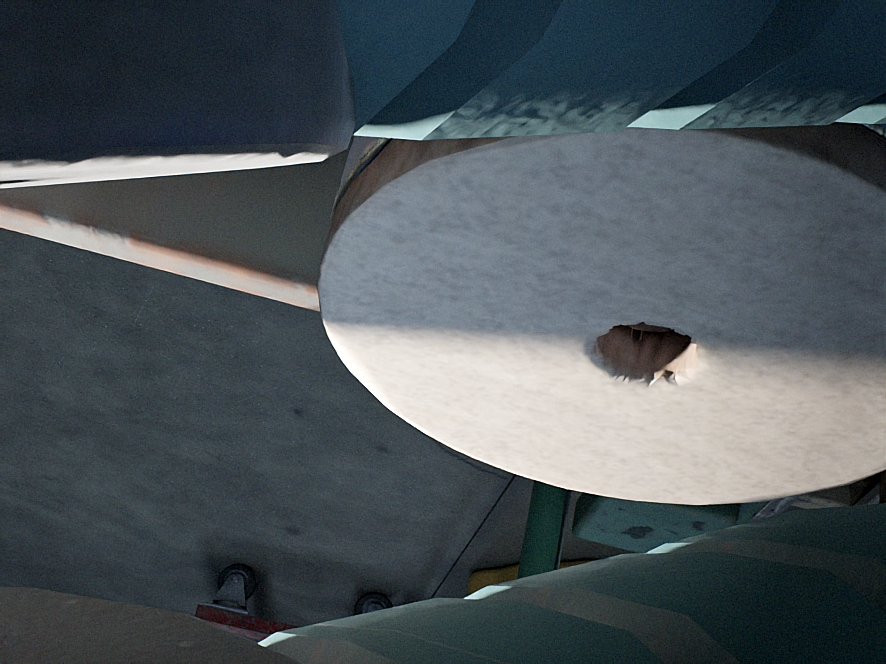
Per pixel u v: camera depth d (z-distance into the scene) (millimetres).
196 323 1866
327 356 1840
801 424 132
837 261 109
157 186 235
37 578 3134
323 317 142
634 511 1055
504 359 138
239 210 233
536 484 1094
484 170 113
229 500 2381
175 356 1968
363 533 2340
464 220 120
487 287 128
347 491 2205
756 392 129
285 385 1948
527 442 152
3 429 2399
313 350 1837
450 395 148
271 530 2448
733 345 124
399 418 1935
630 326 138
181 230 231
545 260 121
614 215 113
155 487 2428
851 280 110
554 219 116
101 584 3028
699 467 146
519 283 126
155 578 2879
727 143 101
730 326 121
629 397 137
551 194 113
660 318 124
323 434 2049
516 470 159
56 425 2314
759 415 133
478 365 141
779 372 125
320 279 136
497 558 2272
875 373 121
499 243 121
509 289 127
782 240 109
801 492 144
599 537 1114
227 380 1986
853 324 115
